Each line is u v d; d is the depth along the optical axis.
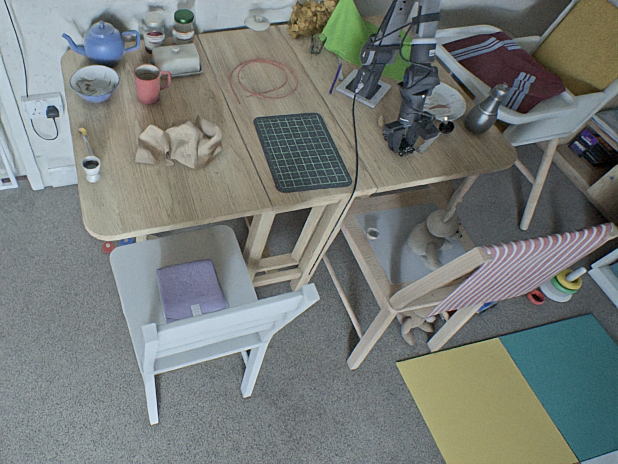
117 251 1.466
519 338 1.825
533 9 2.021
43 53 1.626
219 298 1.294
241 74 1.552
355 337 1.804
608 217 2.192
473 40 1.708
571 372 1.753
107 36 1.457
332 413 1.636
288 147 1.358
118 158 1.311
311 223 1.588
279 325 1.153
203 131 1.329
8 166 1.984
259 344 1.311
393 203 1.627
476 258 1.039
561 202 2.252
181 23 1.522
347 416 1.632
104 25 1.468
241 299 1.387
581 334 1.846
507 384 1.717
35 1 1.474
